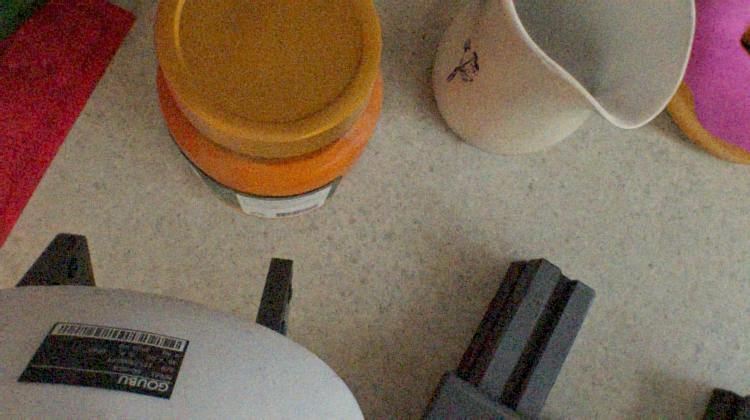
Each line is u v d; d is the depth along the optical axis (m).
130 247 0.226
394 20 0.263
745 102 0.249
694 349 0.268
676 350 0.266
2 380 0.054
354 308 0.240
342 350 0.236
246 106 0.139
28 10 0.210
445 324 0.246
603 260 0.265
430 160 0.256
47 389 0.054
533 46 0.171
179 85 0.135
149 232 0.228
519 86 0.194
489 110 0.219
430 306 0.246
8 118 0.221
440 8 0.268
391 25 0.262
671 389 0.262
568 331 0.224
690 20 0.183
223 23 0.141
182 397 0.057
